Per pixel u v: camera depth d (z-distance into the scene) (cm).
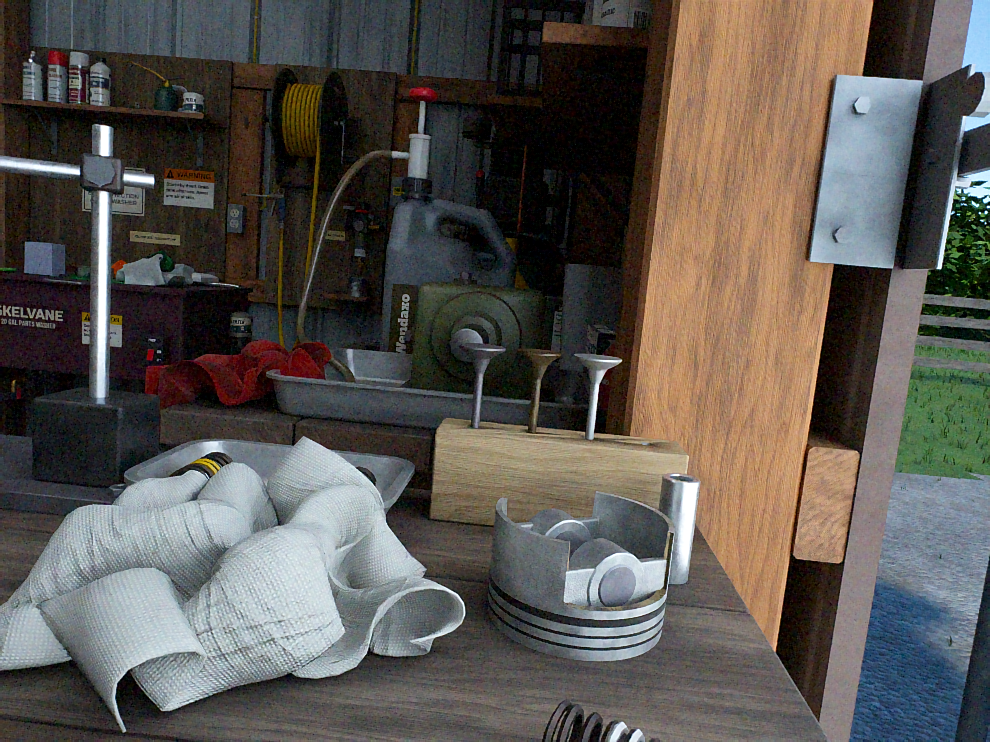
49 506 45.1
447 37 271.4
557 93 87.6
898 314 53.3
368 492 35.9
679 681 32.3
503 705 29.4
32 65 269.1
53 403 46.5
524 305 82.9
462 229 239.8
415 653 32.0
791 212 53.1
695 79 52.4
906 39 54.3
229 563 28.2
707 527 56.5
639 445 49.8
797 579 65.0
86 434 46.6
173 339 226.2
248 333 253.5
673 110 52.8
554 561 33.1
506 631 35.0
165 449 251.7
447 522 50.0
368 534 35.3
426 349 84.4
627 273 64.0
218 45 277.7
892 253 52.5
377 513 35.6
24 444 55.3
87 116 275.9
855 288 58.9
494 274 107.6
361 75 269.8
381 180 274.3
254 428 75.9
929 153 49.8
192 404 80.1
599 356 50.4
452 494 49.7
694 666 33.7
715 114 52.6
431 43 272.1
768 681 33.0
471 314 79.8
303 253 280.0
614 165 137.1
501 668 32.1
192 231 282.4
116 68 276.3
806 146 52.4
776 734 29.0
